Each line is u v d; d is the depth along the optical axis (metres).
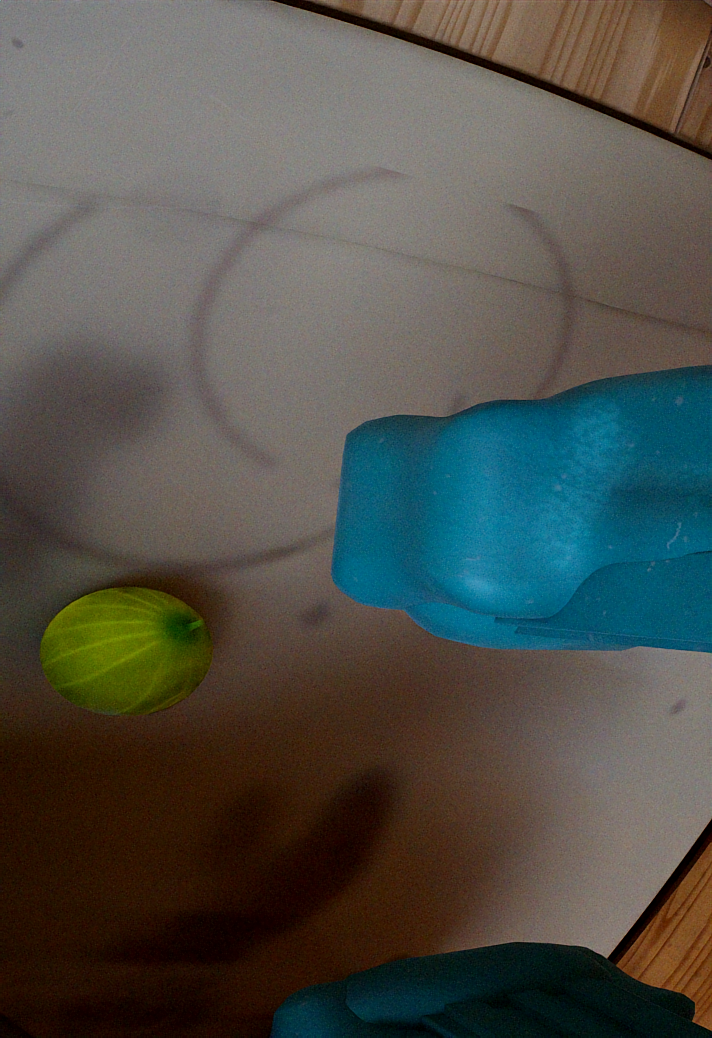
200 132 0.119
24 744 0.154
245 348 0.139
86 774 0.163
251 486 0.151
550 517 0.059
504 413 0.059
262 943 0.211
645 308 0.173
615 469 0.059
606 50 0.197
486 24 0.181
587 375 0.174
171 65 0.112
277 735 0.180
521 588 0.059
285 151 0.126
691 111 0.218
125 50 0.108
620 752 0.241
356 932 0.226
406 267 0.145
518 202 0.148
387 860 0.216
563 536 0.058
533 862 0.248
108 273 0.124
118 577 0.148
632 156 0.154
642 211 0.161
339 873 0.210
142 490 0.143
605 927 0.295
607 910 0.289
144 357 0.133
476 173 0.142
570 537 0.058
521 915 0.262
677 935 0.380
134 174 0.118
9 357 0.123
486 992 0.069
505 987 0.070
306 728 0.183
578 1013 0.066
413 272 0.146
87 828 0.169
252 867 0.195
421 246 0.145
